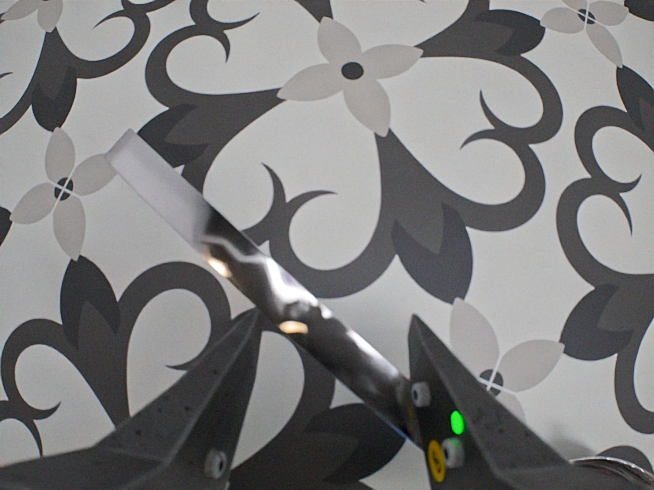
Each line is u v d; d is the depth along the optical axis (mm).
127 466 53
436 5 151
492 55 146
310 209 136
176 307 131
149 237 135
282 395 125
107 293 132
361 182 137
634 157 137
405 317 129
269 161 139
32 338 129
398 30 149
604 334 125
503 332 127
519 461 60
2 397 125
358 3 152
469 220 134
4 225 138
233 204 137
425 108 142
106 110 145
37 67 152
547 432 120
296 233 134
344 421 123
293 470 120
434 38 148
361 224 134
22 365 128
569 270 130
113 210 137
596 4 152
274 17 151
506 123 140
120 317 130
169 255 134
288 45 148
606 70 145
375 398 102
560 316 127
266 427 123
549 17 150
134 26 153
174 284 132
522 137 139
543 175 136
